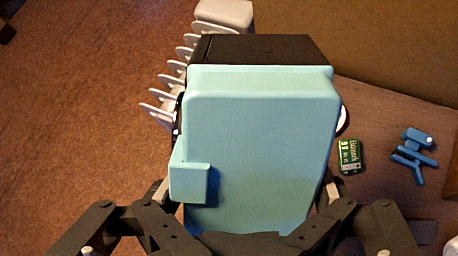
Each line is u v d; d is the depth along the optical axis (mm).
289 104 133
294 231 102
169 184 154
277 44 189
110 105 1423
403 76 360
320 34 383
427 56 302
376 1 285
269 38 203
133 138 1307
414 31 285
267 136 139
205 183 149
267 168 144
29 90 1583
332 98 128
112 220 141
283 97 133
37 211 1201
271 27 425
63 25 1775
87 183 1235
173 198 157
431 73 321
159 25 1604
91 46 1639
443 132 327
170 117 713
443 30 257
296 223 152
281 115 135
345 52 387
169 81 774
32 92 1571
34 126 1455
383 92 393
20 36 1820
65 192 1230
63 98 1505
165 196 156
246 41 199
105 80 1504
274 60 163
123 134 1328
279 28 417
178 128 189
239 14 794
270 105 135
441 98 347
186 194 154
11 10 1968
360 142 366
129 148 1286
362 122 381
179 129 188
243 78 150
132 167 1234
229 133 143
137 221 142
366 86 407
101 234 126
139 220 135
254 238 109
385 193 314
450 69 293
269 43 192
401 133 346
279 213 152
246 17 785
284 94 133
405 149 321
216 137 145
